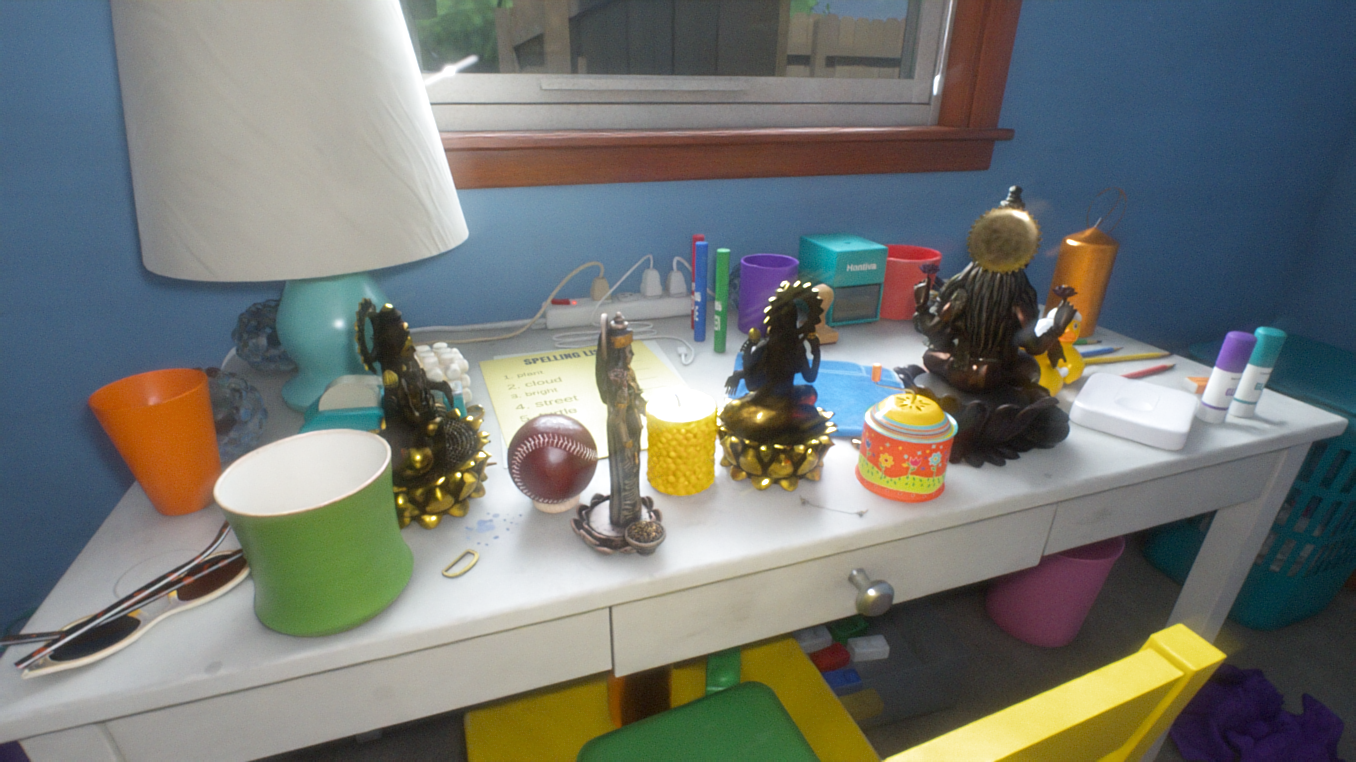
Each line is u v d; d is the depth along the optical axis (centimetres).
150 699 37.5
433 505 49.5
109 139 73.6
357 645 40.6
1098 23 108.4
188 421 49.5
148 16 48.5
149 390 52.5
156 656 39.3
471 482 50.8
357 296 67.1
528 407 69.7
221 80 49.5
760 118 103.1
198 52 48.8
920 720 118.1
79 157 73.3
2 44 67.4
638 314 95.4
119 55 51.6
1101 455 61.8
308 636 40.5
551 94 92.6
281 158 51.9
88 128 72.6
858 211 108.5
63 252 76.5
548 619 44.7
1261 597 134.4
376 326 47.4
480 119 90.5
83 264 77.6
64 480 86.6
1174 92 119.4
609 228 96.3
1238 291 149.1
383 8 56.5
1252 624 137.6
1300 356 135.1
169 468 49.7
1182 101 120.9
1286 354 136.1
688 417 52.9
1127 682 31.4
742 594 52.7
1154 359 84.0
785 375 55.3
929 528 53.6
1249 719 112.1
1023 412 57.3
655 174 94.3
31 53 68.5
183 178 51.5
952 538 58.5
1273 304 155.4
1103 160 120.7
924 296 60.1
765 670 75.1
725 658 72.9
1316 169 140.6
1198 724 114.7
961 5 104.7
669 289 96.9
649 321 96.0
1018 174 115.8
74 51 69.5
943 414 54.2
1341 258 144.0
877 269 91.8
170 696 37.9
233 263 53.2
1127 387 70.3
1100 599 146.3
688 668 75.3
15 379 80.1
